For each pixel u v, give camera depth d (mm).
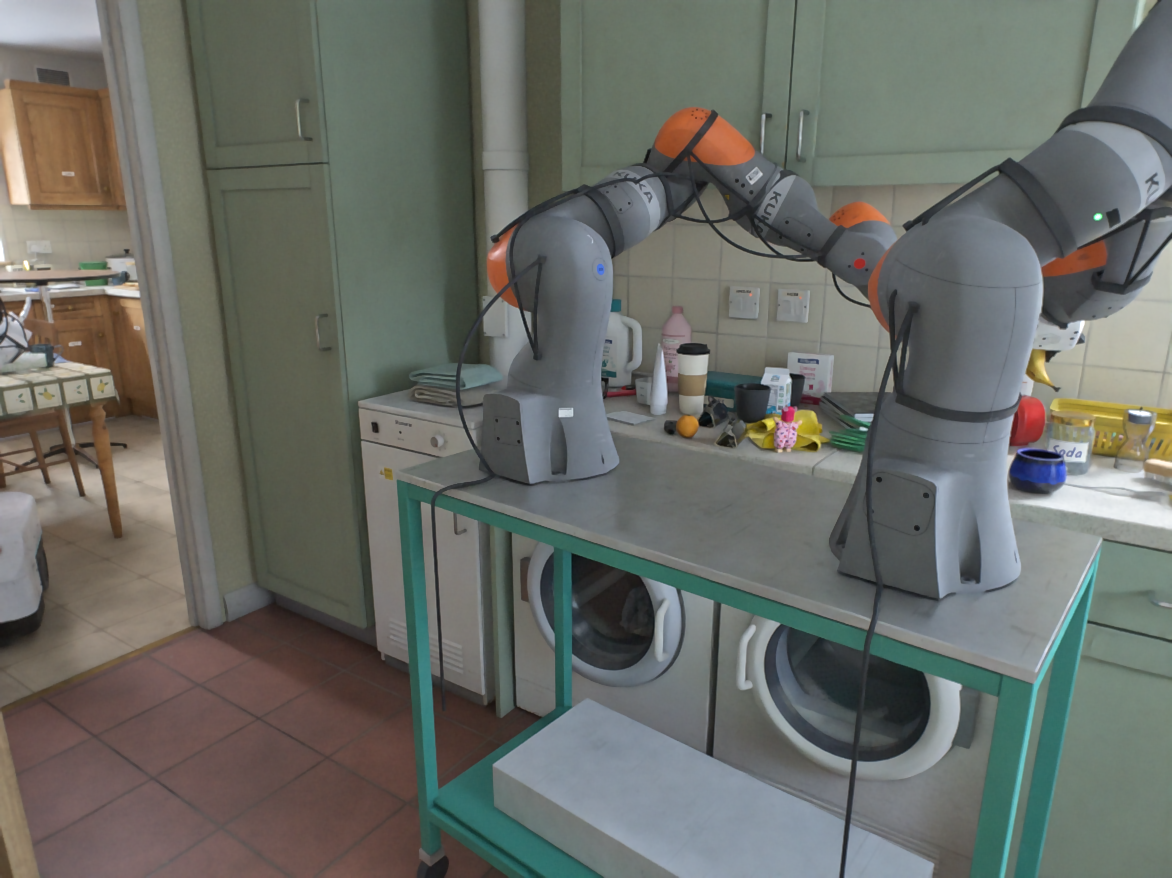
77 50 5278
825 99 1672
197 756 2085
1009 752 838
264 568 2772
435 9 2378
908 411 970
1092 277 1224
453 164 2537
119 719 2238
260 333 2487
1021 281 881
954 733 1533
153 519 3722
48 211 5526
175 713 2266
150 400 5386
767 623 1693
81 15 4363
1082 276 1238
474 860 1749
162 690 2376
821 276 2063
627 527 1175
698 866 1328
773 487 1351
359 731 2188
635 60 1891
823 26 1638
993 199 973
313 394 2406
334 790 1962
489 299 2377
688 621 1866
